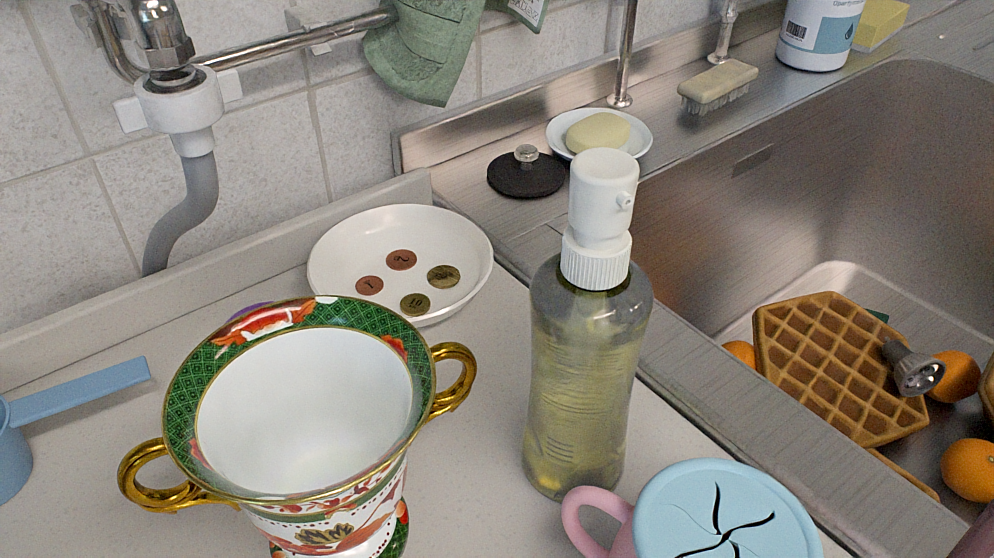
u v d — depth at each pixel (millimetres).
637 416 425
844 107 776
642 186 616
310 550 309
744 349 755
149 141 481
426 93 527
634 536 276
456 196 594
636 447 409
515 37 629
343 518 293
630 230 637
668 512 284
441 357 317
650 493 288
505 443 411
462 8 491
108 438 414
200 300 489
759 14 810
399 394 326
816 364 744
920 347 836
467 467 399
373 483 289
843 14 720
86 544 366
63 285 496
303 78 526
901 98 814
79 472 397
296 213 584
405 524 364
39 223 465
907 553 361
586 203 275
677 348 466
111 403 433
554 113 687
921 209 853
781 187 775
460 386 337
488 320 485
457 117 615
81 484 392
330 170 582
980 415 762
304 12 484
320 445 366
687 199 670
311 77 529
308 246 522
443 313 451
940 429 749
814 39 740
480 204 585
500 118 646
